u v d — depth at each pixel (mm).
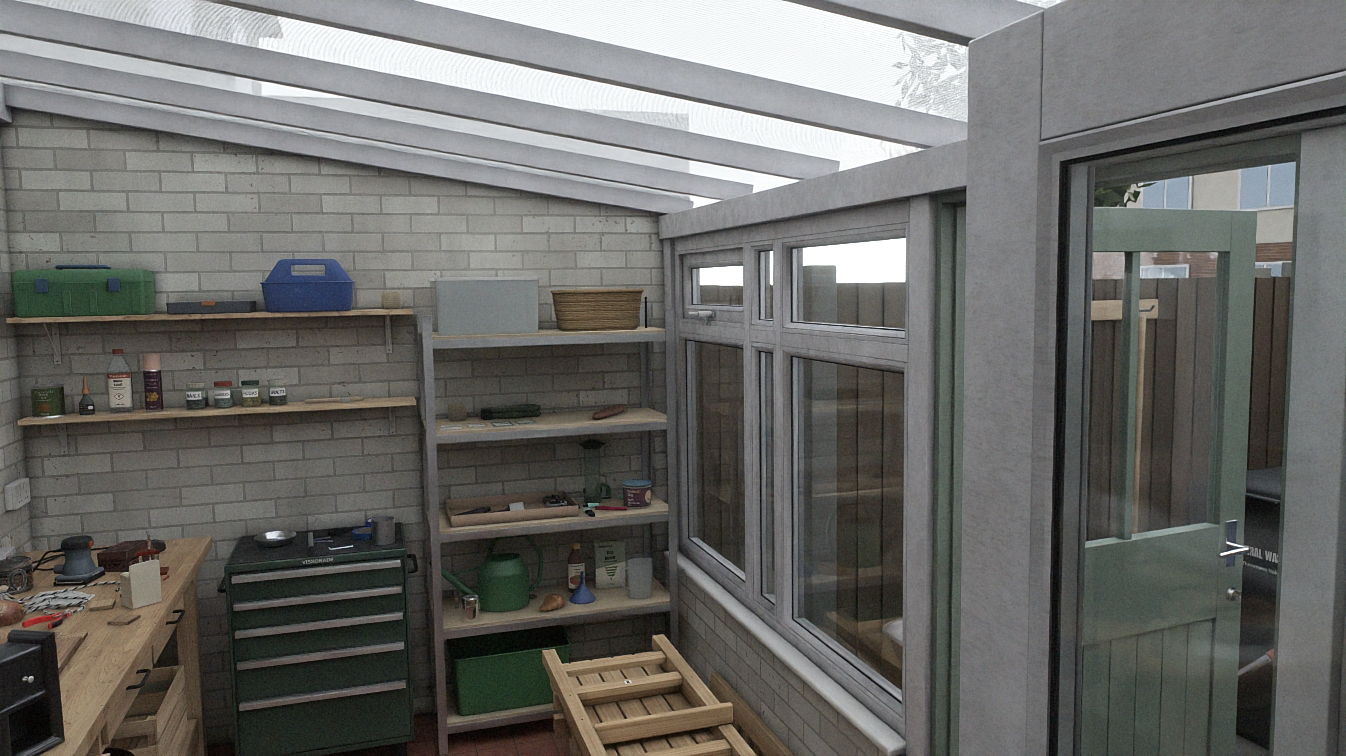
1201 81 608
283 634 3401
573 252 4037
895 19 1381
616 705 3093
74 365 3495
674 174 3388
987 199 834
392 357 3843
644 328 3945
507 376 3994
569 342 3678
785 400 3056
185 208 3565
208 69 2310
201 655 3537
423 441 3902
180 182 3553
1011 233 803
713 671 3701
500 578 3772
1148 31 649
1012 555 820
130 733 2913
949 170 2071
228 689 3755
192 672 3473
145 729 2925
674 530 3876
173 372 3599
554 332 3714
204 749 3514
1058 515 774
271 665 3372
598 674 3375
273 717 3414
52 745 1912
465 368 3937
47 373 3471
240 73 2325
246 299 3657
